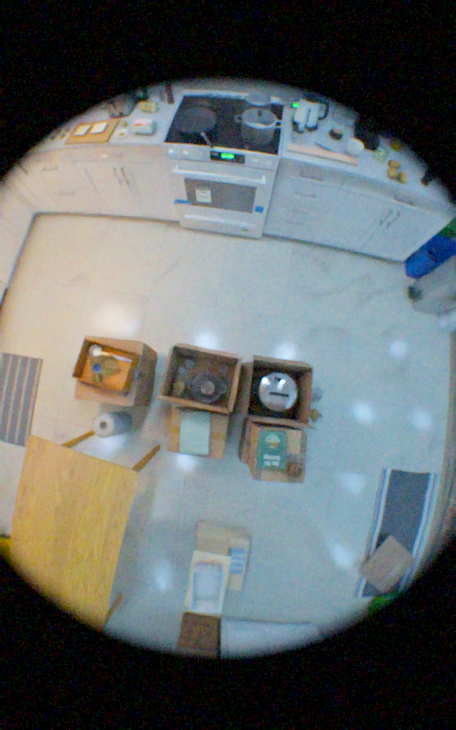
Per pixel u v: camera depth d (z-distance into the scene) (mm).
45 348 2179
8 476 2023
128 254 2296
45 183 1864
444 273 1810
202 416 1780
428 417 2078
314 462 2038
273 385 1817
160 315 2213
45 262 2297
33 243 2329
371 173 1391
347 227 1931
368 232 1916
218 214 2012
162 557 1938
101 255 2297
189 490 2014
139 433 2077
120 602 1877
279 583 1903
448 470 2010
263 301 2226
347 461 2037
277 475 1438
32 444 1336
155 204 2061
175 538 1961
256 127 1291
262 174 1550
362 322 2197
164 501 2002
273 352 2164
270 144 1411
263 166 1489
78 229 2341
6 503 1989
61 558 1248
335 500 1994
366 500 1990
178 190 1807
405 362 2146
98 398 1711
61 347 2179
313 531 1961
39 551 1251
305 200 1748
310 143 1421
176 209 2081
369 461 2034
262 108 1388
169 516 1986
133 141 1429
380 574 1843
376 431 2068
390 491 1993
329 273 2261
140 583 1905
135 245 2308
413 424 2072
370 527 1958
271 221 2043
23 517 1278
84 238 2326
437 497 1976
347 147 1369
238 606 1876
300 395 1969
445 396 2102
